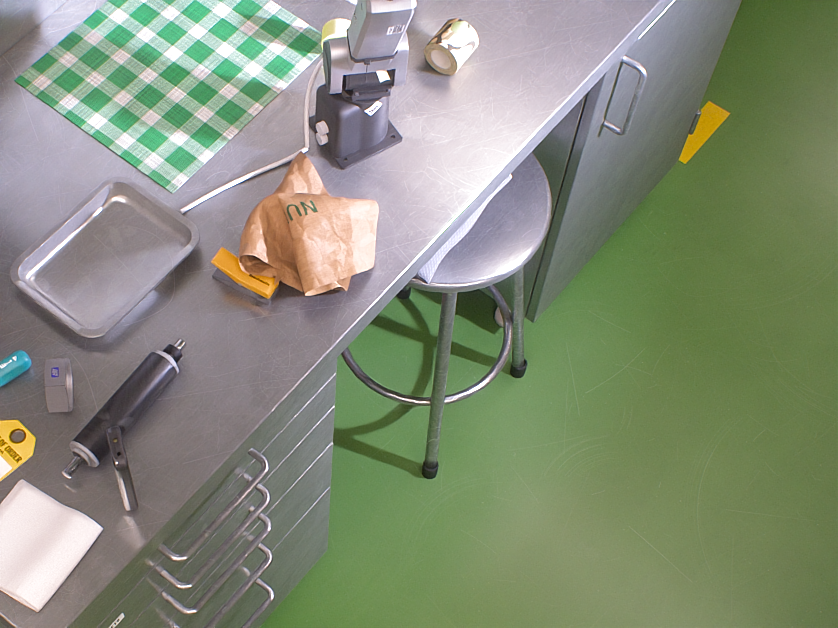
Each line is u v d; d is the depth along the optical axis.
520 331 2.544
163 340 1.713
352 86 1.739
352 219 1.718
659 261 2.813
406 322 2.748
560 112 1.888
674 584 2.509
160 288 1.746
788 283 2.790
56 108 1.867
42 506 1.606
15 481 1.628
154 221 1.788
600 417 2.657
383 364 2.705
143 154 1.835
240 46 1.916
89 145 1.843
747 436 2.641
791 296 2.777
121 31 1.926
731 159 2.924
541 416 2.657
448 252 2.133
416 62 1.908
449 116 1.867
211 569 1.923
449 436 2.637
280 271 1.726
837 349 2.724
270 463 1.854
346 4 1.952
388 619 2.476
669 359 2.713
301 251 1.697
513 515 2.566
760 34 3.070
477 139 1.851
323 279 1.695
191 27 1.930
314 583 2.505
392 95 1.883
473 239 2.144
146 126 1.855
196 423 1.663
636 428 2.647
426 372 2.698
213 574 1.945
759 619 2.482
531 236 2.144
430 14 1.945
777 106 2.984
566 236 2.425
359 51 1.627
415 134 1.854
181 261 1.737
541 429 2.645
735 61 3.038
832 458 2.621
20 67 1.899
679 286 2.787
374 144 1.838
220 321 1.725
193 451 1.646
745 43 3.059
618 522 2.561
